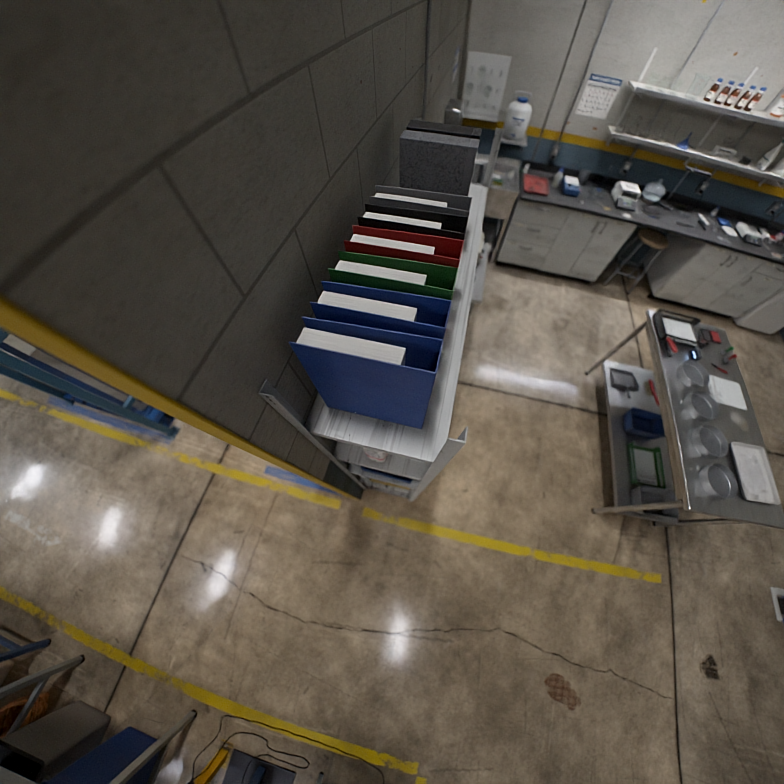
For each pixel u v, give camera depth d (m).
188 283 0.327
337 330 0.537
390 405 0.649
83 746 1.303
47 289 0.196
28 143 0.164
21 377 2.045
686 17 1.642
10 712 1.429
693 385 1.591
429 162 0.844
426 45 1.018
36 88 0.160
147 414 2.302
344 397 0.677
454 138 0.804
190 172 0.290
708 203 2.576
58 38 0.162
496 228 3.444
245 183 0.372
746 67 1.741
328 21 0.436
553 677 1.629
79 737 1.285
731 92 1.811
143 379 0.297
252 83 0.332
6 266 0.170
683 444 1.450
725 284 2.696
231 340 0.425
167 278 0.298
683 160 2.362
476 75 2.277
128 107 0.214
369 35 0.589
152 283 0.282
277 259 0.490
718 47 1.707
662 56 1.836
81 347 0.228
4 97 0.148
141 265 0.266
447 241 0.642
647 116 2.180
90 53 0.179
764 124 1.952
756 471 1.355
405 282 0.566
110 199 0.224
